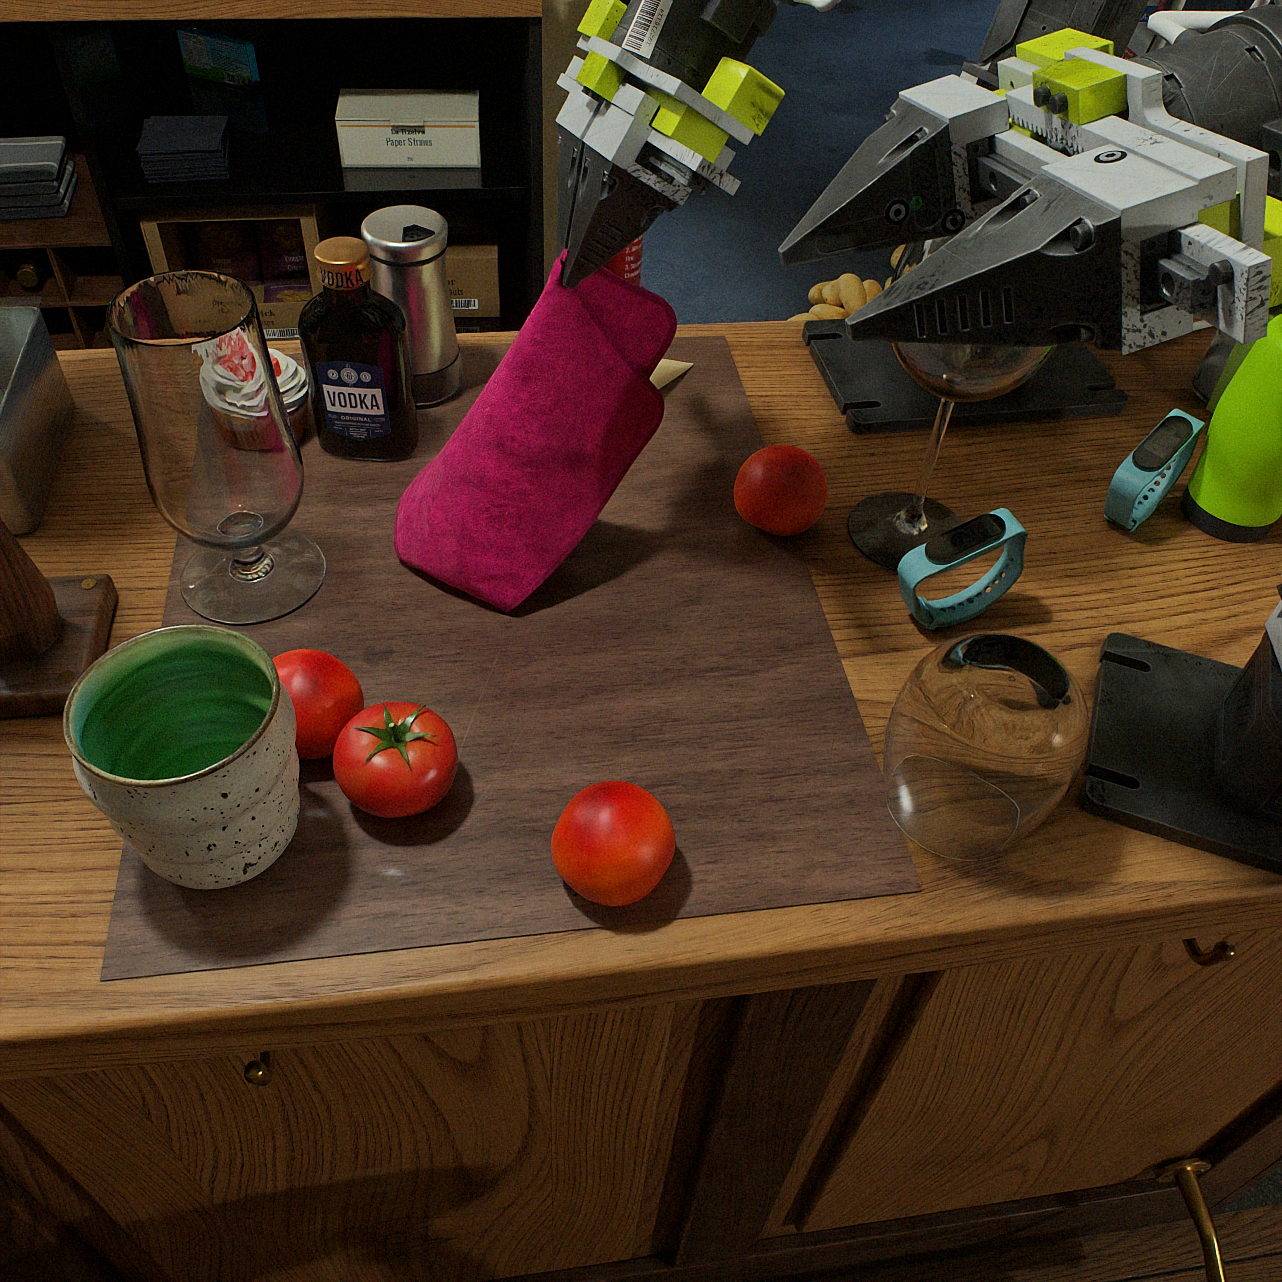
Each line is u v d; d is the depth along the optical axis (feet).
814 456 2.524
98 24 5.561
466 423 2.007
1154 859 1.854
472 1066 2.541
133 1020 1.591
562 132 1.814
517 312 6.802
